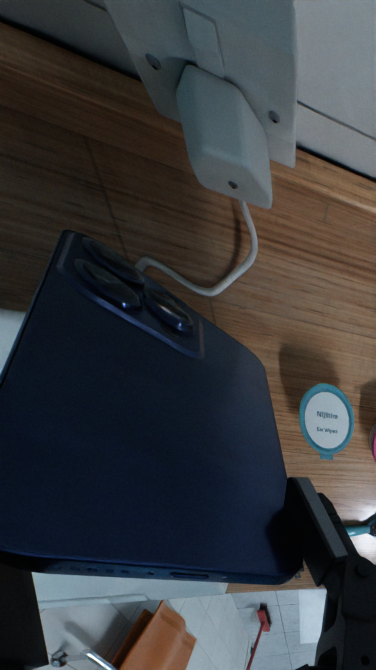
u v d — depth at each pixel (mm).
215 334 109
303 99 168
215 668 1324
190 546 62
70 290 71
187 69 113
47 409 55
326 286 290
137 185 222
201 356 96
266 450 98
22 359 56
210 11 95
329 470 445
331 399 327
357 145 193
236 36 101
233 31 100
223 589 308
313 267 278
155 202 230
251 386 110
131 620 724
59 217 225
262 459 94
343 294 297
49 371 58
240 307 286
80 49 162
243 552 72
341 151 200
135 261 249
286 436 391
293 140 141
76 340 66
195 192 231
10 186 210
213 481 75
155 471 65
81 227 230
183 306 100
